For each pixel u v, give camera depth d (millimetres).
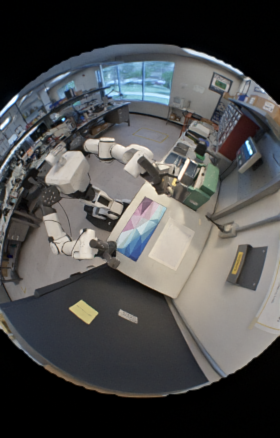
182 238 655
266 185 214
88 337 118
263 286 126
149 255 628
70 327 118
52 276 1327
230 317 163
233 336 90
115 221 1408
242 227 343
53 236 430
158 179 428
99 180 1801
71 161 443
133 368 61
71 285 277
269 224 200
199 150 562
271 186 186
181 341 197
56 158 348
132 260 621
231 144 464
